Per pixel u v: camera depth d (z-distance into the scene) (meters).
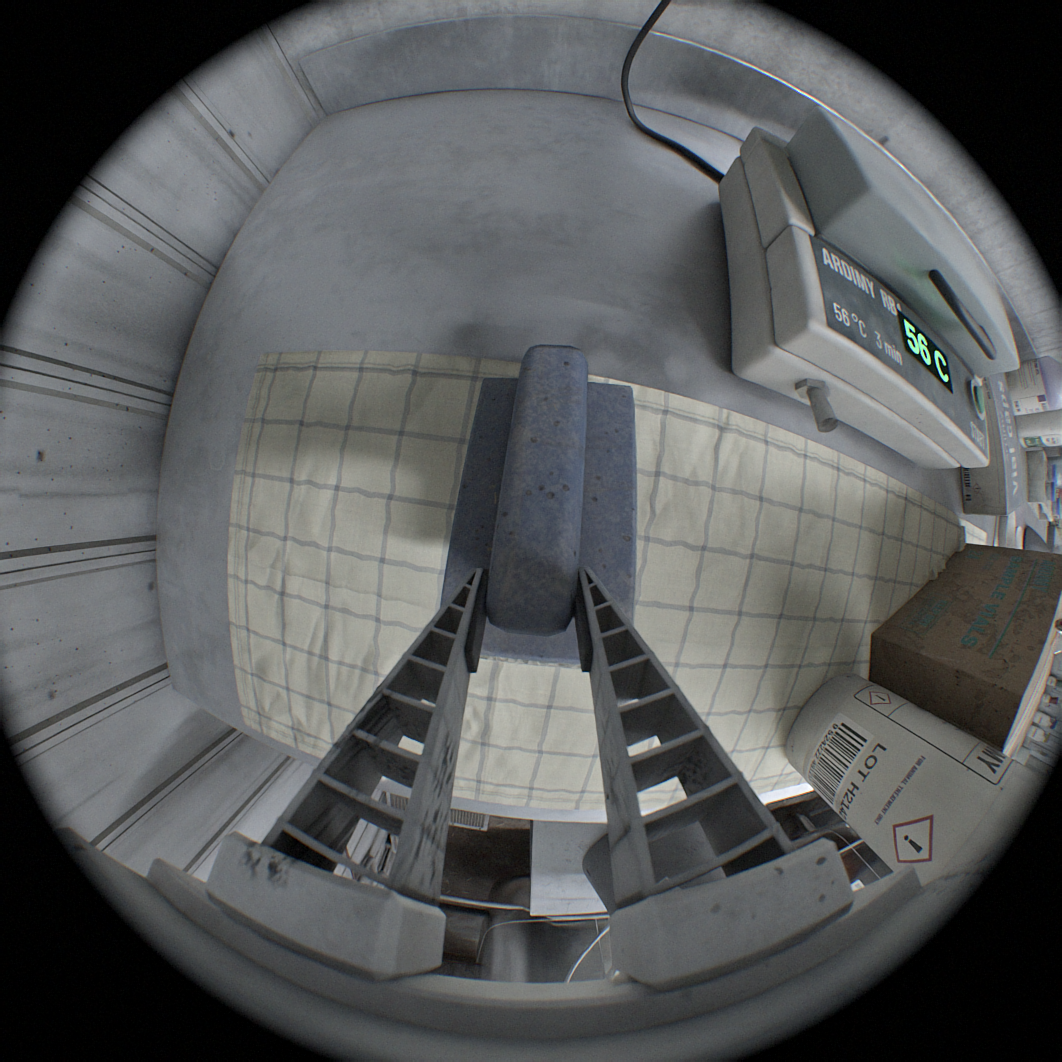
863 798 0.091
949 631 0.115
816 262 0.088
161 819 0.113
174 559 0.164
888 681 0.152
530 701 0.171
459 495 0.119
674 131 0.151
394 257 0.157
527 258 0.159
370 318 0.160
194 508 0.163
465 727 0.172
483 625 0.082
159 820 0.110
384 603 0.167
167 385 0.161
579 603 0.081
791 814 1.165
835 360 0.104
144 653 0.157
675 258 0.160
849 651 0.174
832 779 0.119
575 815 0.178
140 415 0.141
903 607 0.170
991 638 0.079
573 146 0.153
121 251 0.061
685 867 0.286
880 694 0.130
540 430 0.091
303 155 0.145
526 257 0.159
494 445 0.124
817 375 0.123
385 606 0.167
